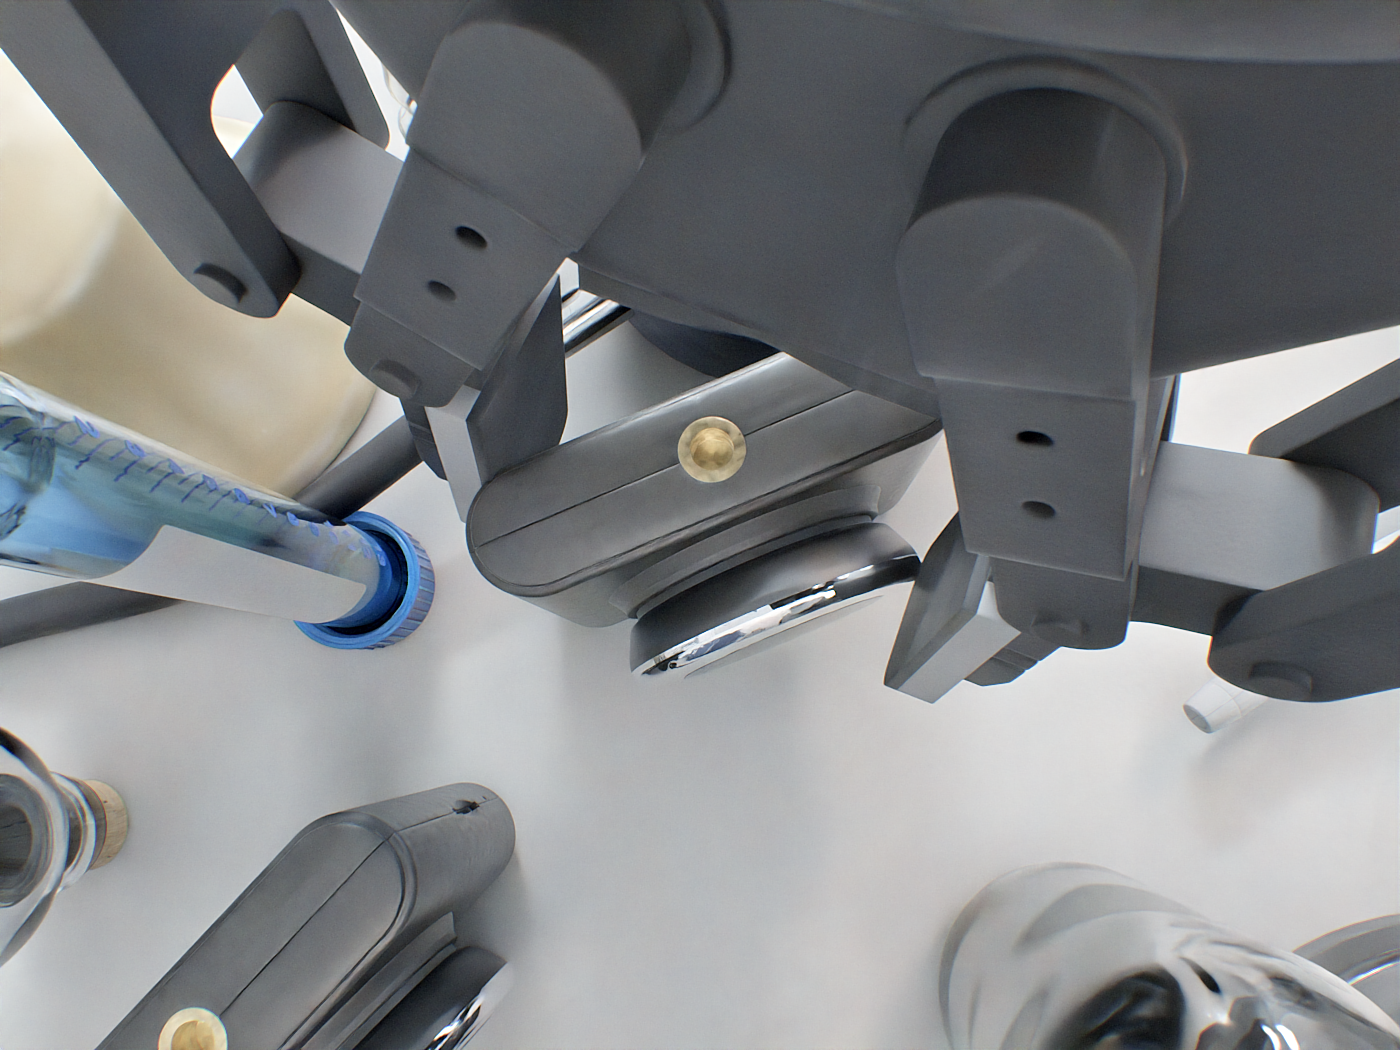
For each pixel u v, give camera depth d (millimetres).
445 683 181
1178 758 168
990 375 62
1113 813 168
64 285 141
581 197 62
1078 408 66
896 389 84
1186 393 178
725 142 66
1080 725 170
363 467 171
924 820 170
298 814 179
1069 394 65
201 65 89
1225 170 54
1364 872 163
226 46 91
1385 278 56
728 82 61
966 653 122
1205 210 57
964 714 172
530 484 129
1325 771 166
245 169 105
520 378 126
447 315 85
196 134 90
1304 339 63
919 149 59
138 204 99
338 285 110
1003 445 72
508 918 173
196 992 122
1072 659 172
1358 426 93
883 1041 165
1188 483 102
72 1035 177
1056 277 53
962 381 67
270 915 123
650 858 173
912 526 178
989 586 113
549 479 129
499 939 173
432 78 57
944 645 123
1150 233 53
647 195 73
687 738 176
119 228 145
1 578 191
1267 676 95
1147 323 60
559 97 55
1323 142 51
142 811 182
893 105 58
